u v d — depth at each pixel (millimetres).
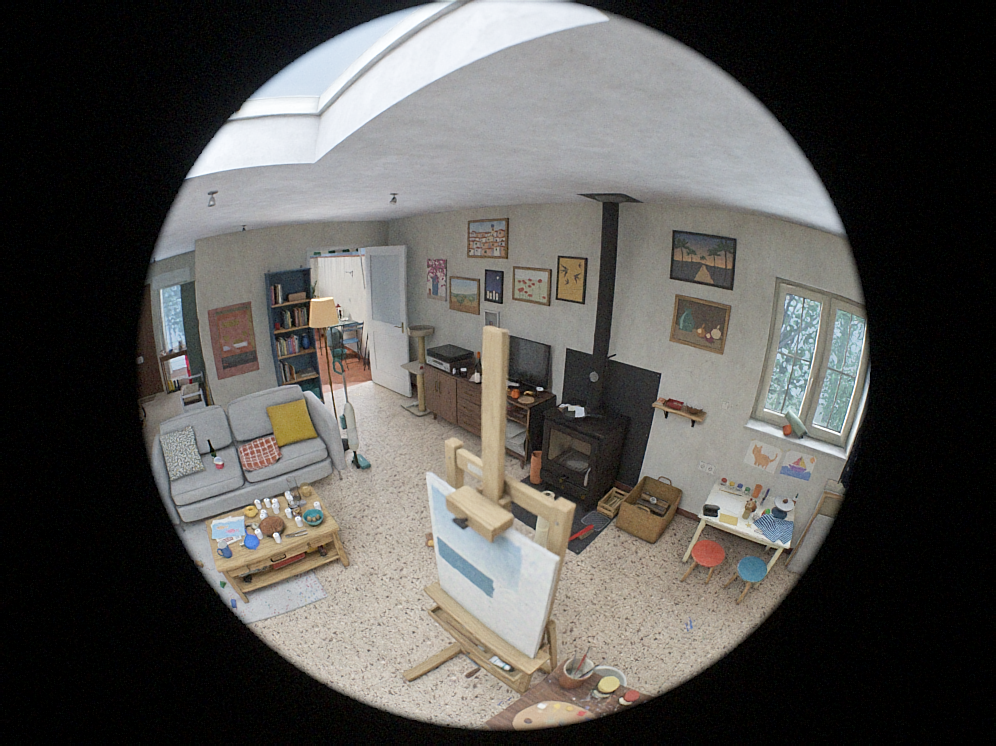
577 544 2463
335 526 1977
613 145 1113
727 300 2147
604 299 2567
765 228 1802
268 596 1616
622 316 2785
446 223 4045
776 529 1692
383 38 697
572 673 847
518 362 3540
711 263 2155
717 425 2367
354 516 2631
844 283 1423
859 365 1506
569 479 2851
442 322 4484
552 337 3334
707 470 2459
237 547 1557
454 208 3649
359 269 5953
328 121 1097
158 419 3429
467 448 3792
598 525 2646
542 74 604
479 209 3625
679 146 965
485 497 920
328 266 7115
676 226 2285
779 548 1580
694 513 2595
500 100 780
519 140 1168
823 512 1626
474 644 1095
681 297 2373
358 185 1953
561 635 1679
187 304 3794
